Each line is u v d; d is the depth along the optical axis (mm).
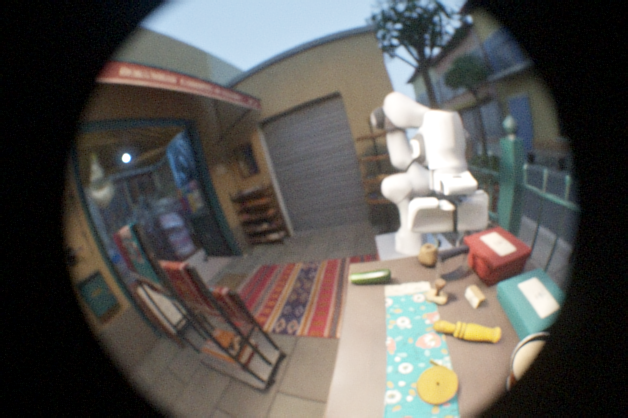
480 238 426
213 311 710
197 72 2070
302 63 2070
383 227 2560
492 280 323
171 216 3158
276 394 684
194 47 1861
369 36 1702
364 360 303
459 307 333
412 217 350
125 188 5334
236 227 2900
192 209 2662
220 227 3008
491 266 319
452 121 246
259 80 2284
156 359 822
